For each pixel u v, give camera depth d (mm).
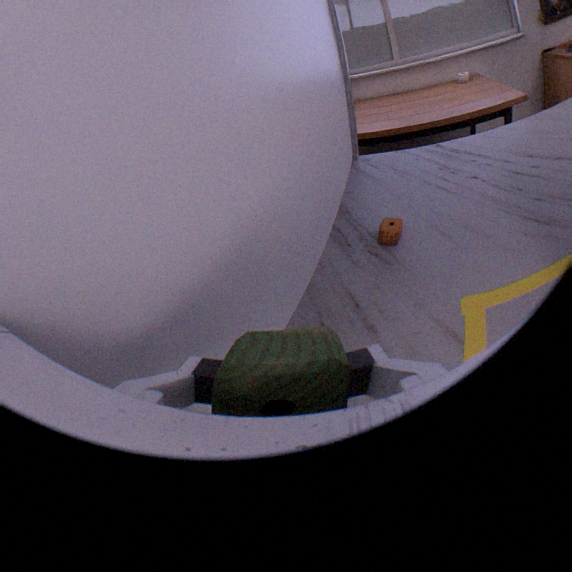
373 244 314
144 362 64
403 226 323
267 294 181
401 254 254
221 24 221
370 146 1722
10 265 53
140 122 132
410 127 959
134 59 139
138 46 144
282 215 241
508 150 320
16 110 81
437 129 907
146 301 91
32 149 82
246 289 159
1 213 61
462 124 824
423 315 109
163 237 118
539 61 847
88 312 65
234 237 167
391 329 116
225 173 179
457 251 182
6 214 62
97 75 118
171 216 128
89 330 59
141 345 71
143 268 100
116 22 134
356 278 248
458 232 220
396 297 169
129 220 107
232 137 197
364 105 1597
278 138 267
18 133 79
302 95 365
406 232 302
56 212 80
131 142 123
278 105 284
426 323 93
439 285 143
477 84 1041
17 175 73
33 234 67
